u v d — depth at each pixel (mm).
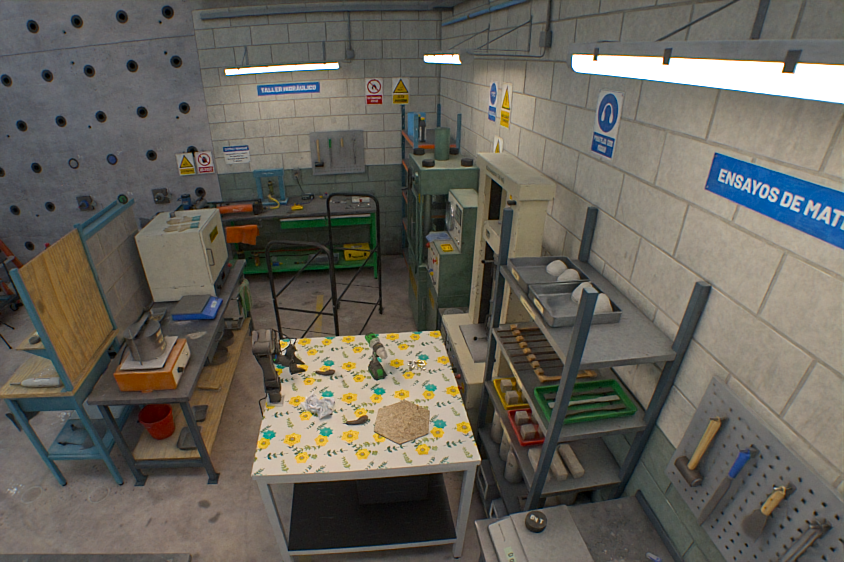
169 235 3029
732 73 641
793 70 534
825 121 866
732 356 1199
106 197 5092
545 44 2152
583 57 1088
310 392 2279
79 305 2437
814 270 928
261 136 4950
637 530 1563
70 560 1548
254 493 2735
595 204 1925
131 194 5114
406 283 5197
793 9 899
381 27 4471
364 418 2076
